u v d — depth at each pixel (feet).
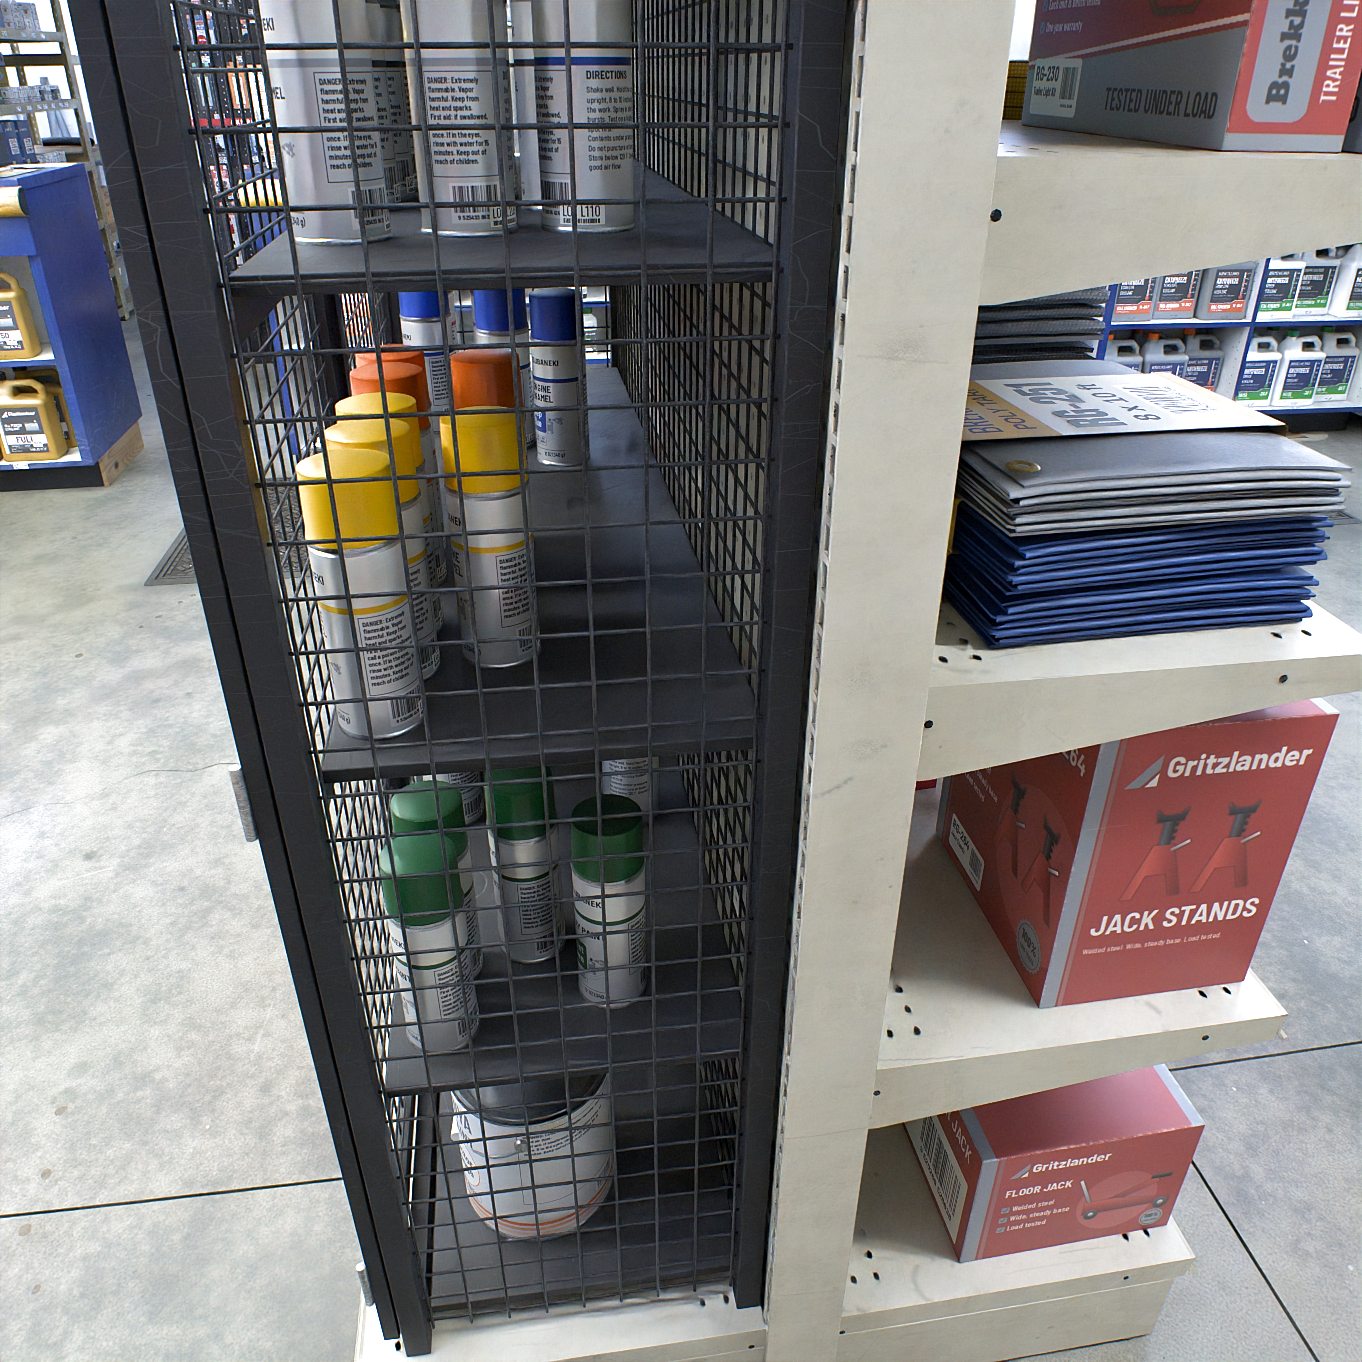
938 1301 3.706
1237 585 2.624
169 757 7.517
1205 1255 4.357
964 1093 3.157
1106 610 2.594
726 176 2.984
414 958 2.939
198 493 2.050
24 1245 4.370
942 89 1.766
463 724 2.651
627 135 2.362
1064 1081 3.203
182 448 2.005
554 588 3.337
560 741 2.586
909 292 1.924
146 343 1.906
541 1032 3.196
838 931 2.669
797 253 1.995
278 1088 5.082
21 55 18.858
